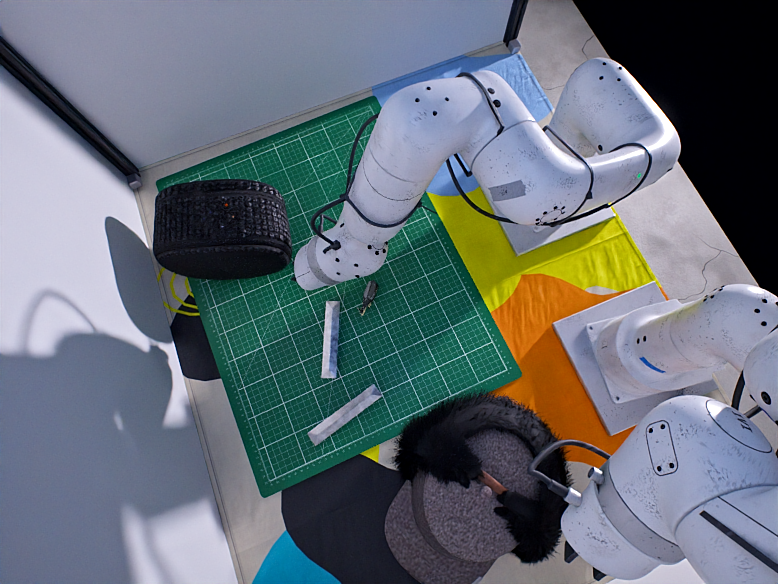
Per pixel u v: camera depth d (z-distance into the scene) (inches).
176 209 26.81
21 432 15.34
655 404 27.69
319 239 25.02
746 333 18.14
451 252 31.18
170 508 22.20
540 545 22.59
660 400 27.75
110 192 29.31
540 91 34.78
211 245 26.10
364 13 28.96
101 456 18.78
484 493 22.89
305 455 27.70
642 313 26.29
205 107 30.92
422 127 16.15
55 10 22.07
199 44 26.56
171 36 25.48
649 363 24.60
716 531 10.19
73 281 21.59
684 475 11.20
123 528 18.40
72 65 24.83
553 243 31.28
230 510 27.01
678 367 22.97
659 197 64.87
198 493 25.44
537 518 22.20
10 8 21.28
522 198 17.03
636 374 25.33
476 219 31.92
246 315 30.26
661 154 19.48
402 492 26.51
